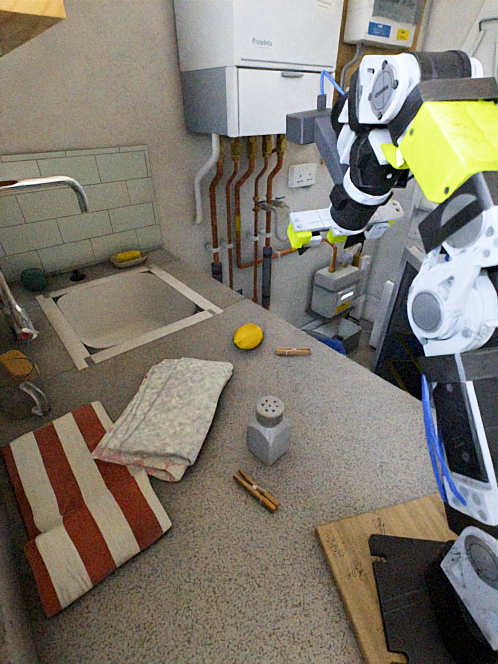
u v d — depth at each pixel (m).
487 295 0.242
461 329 0.258
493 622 0.262
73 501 0.430
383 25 1.269
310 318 2.081
